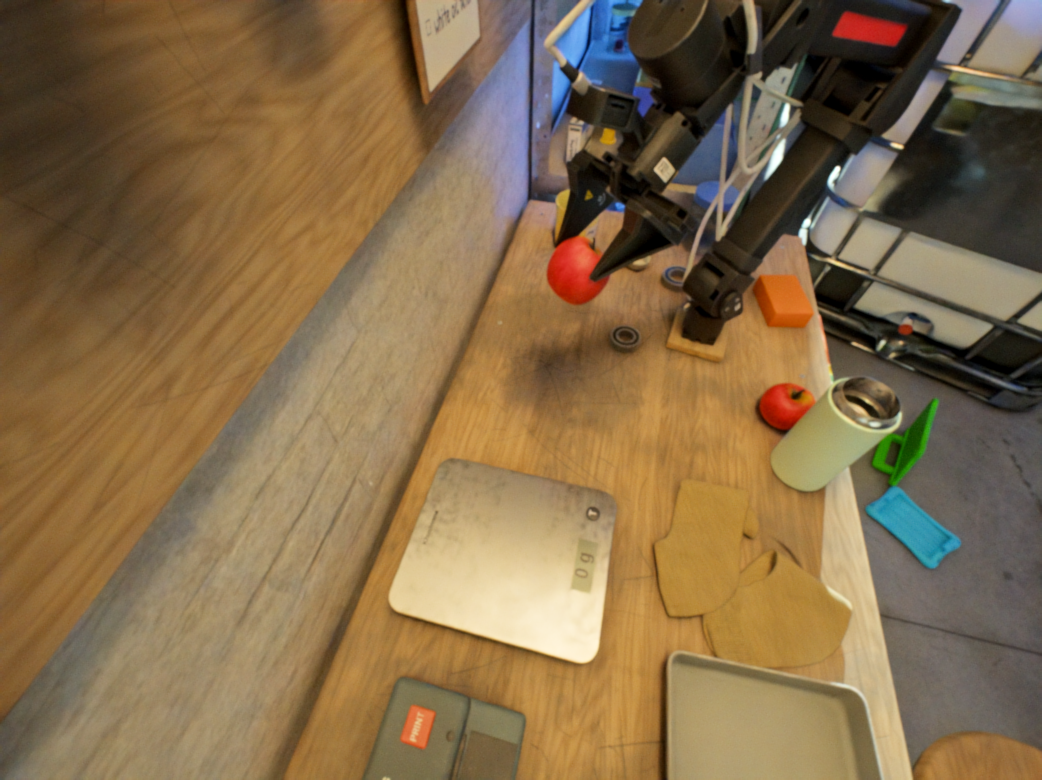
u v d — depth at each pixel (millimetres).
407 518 591
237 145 243
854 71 517
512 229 987
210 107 224
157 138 202
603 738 456
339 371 420
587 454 647
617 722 464
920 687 1206
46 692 221
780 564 535
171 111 206
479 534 557
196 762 334
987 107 1251
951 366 1735
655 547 556
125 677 262
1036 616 1308
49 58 161
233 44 230
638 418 684
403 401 581
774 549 551
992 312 1570
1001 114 1244
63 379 185
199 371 248
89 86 174
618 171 420
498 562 537
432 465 637
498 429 672
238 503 324
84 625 233
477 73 560
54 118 166
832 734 455
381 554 564
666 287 855
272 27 251
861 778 429
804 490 609
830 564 557
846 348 1920
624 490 614
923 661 1241
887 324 1869
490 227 817
